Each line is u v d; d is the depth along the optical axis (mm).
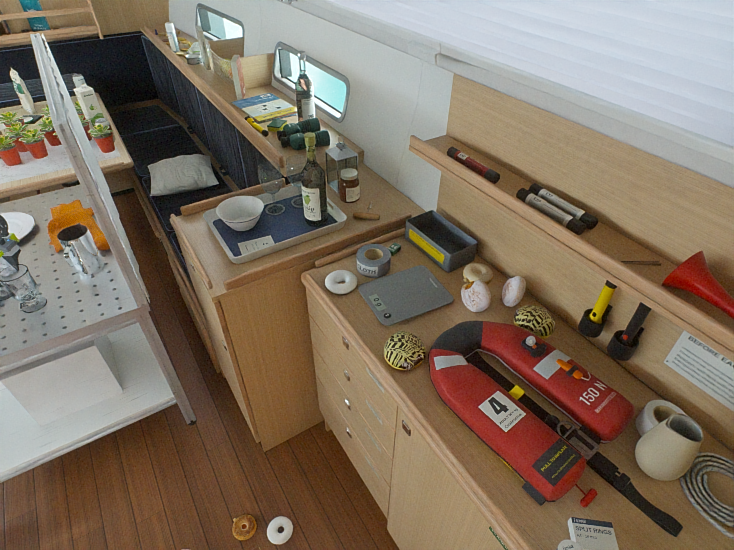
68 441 1627
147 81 3394
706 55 461
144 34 3173
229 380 1860
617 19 514
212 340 1891
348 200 1587
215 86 2337
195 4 2932
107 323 1424
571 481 810
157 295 2529
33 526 1627
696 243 835
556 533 797
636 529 803
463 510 943
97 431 1667
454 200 1396
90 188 1180
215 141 2543
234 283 1251
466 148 1253
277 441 1852
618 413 903
